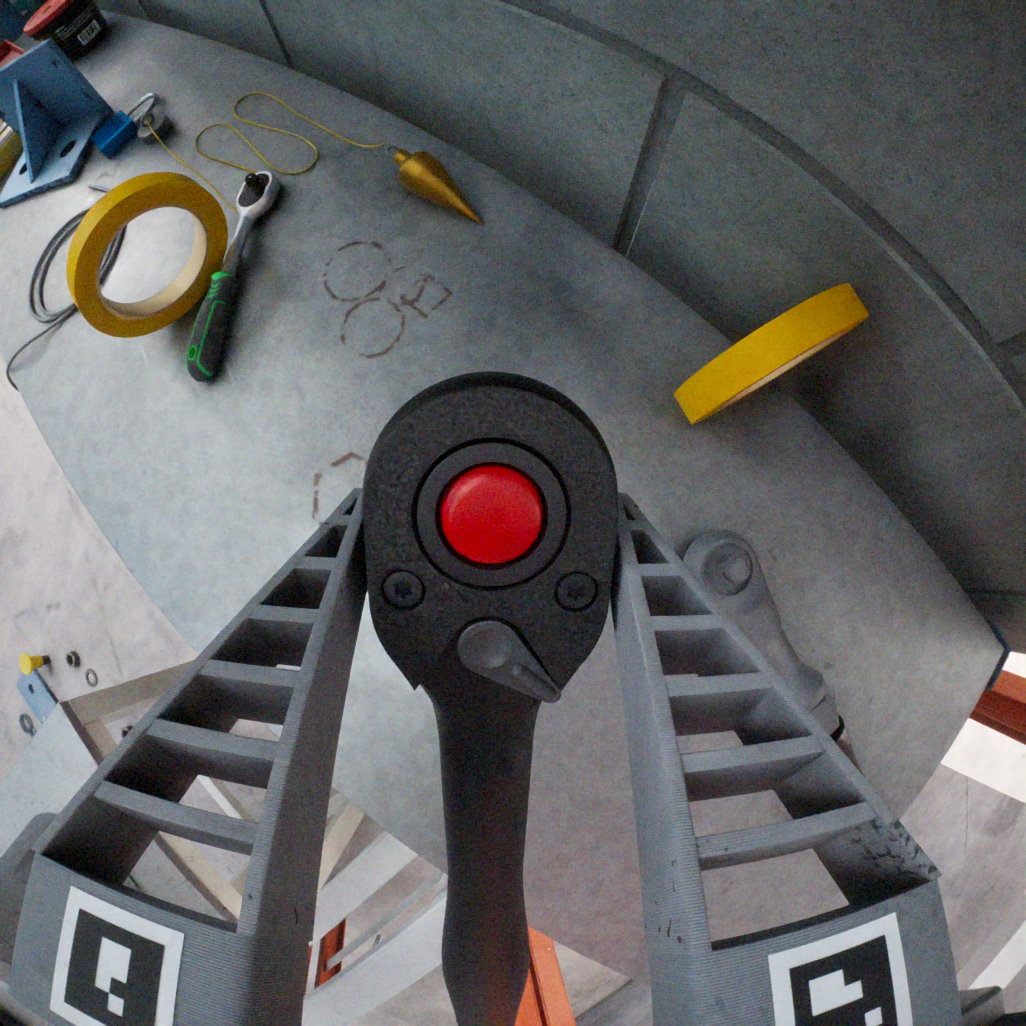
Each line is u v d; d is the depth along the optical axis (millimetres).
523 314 288
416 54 262
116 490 279
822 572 274
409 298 290
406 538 77
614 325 288
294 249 294
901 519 277
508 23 198
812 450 281
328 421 283
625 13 156
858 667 269
